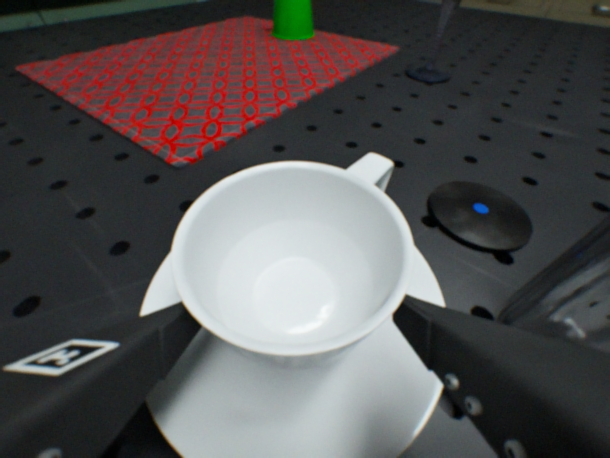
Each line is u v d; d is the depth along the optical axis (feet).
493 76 1.309
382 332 0.425
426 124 0.967
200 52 1.421
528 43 1.726
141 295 0.498
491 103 1.099
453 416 0.416
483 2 4.730
